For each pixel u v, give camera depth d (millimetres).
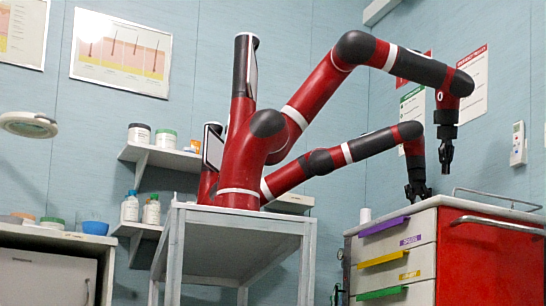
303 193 3637
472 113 3042
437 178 3231
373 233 2701
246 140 2215
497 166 2872
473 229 2412
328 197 3700
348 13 3865
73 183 3131
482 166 2956
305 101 2462
